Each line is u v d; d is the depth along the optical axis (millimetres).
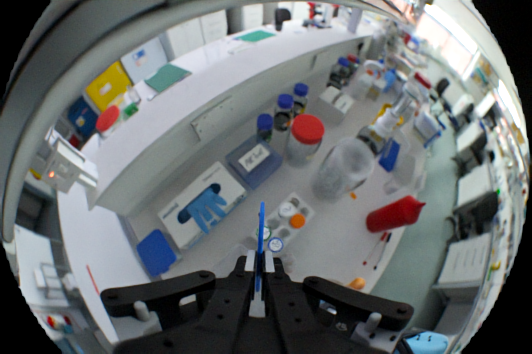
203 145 535
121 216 542
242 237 461
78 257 382
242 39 1006
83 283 329
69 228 433
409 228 1270
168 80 754
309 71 692
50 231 994
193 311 60
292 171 552
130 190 390
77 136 1555
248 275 76
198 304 64
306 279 73
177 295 51
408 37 1459
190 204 430
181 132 423
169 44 1877
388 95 786
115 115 412
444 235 1165
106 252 428
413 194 513
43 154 116
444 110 1080
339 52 759
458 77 1894
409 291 957
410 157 517
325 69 797
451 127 2120
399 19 160
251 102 568
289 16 1471
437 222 1257
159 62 1941
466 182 1182
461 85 1901
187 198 440
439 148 1775
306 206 429
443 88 1148
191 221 413
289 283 69
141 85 794
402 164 520
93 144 655
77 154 204
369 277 394
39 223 955
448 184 1482
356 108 700
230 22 2689
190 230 403
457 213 1156
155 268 342
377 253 427
